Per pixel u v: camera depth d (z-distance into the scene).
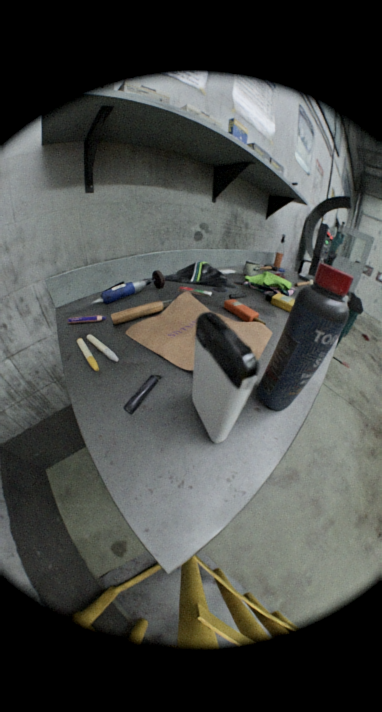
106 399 0.206
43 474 0.670
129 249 0.515
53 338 0.492
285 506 0.690
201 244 0.705
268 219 0.881
